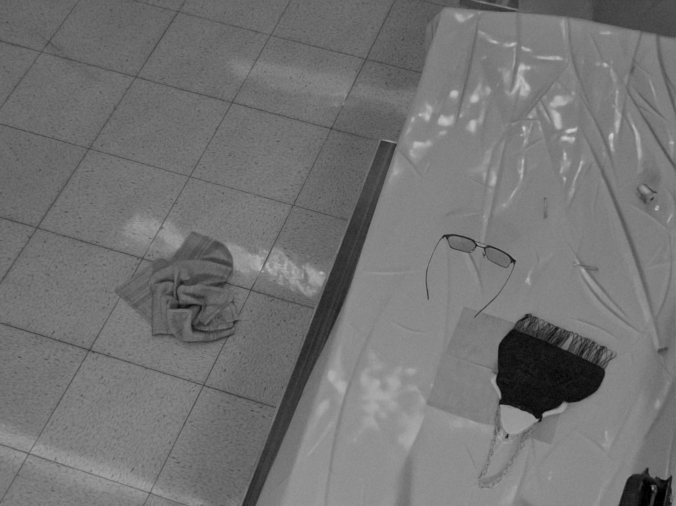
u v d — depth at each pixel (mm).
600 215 2392
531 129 2529
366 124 3565
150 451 2916
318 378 2167
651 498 1889
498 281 2294
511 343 2199
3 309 3164
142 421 2965
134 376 3042
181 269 3160
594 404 2134
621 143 2507
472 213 2393
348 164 3471
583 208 2402
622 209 2401
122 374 3045
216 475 2878
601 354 2194
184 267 3167
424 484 2040
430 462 2065
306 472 2035
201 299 3162
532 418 2094
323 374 2158
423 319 2241
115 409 2985
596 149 2497
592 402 2137
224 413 2978
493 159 2479
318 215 3357
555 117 2551
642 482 1896
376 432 2098
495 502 2021
